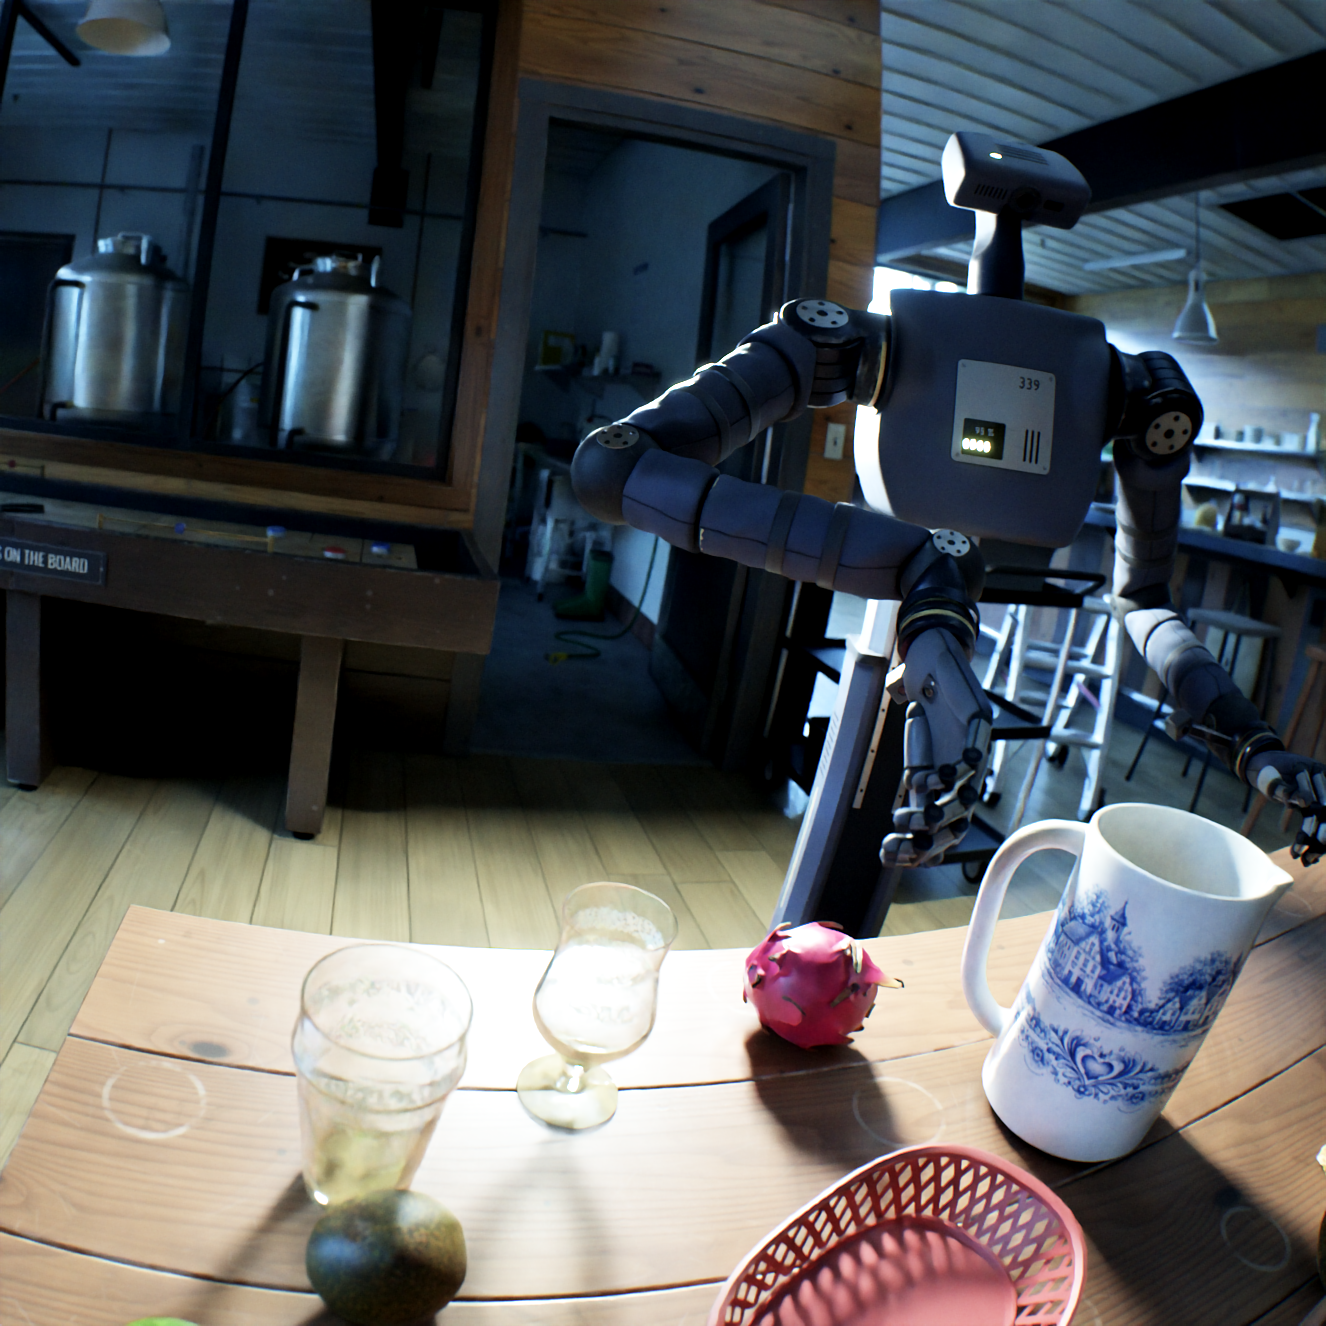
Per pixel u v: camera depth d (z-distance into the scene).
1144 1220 0.217
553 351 6.486
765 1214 0.317
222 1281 0.276
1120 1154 0.269
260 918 1.626
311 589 1.843
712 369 0.788
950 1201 0.281
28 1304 0.235
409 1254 0.250
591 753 2.705
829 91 2.399
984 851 1.700
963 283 6.735
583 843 2.085
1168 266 4.793
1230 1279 0.146
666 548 3.983
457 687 2.570
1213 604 2.549
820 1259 0.272
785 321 0.835
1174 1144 0.263
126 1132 0.365
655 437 0.741
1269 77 1.992
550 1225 0.325
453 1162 0.372
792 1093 0.416
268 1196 0.336
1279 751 0.451
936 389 0.771
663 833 2.154
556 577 5.425
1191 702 0.617
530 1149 0.384
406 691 2.582
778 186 2.574
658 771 2.581
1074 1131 0.289
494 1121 0.407
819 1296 0.248
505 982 0.549
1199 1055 0.333
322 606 1.846
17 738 1.959
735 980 0.548
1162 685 2.788
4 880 1.583
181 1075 0.420
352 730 2.595
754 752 2.590
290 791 1.959
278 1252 0.298
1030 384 0.718
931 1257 0.253
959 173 0.731
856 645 0.988
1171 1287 0.163
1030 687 3.611
